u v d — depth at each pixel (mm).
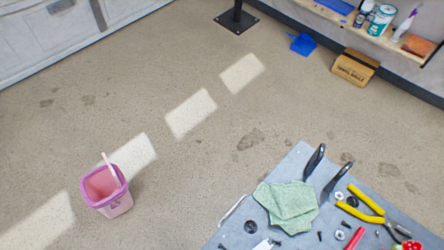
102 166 1557
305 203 826
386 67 2361
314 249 791
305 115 2189
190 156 1951
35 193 1769
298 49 2551
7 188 1782
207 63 2475
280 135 2077
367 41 2341
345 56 2376
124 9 2612
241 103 2235
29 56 2237
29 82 2273
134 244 1623
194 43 2614
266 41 2666
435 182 1912
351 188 881
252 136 2063
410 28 2070
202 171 1890
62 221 1680
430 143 2085
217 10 2908
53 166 1875
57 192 1777
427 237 823
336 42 2539
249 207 850
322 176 916
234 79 2379
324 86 2368
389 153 2024
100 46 2539
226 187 1833
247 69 2451
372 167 1956
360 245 801
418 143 2081
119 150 1958
